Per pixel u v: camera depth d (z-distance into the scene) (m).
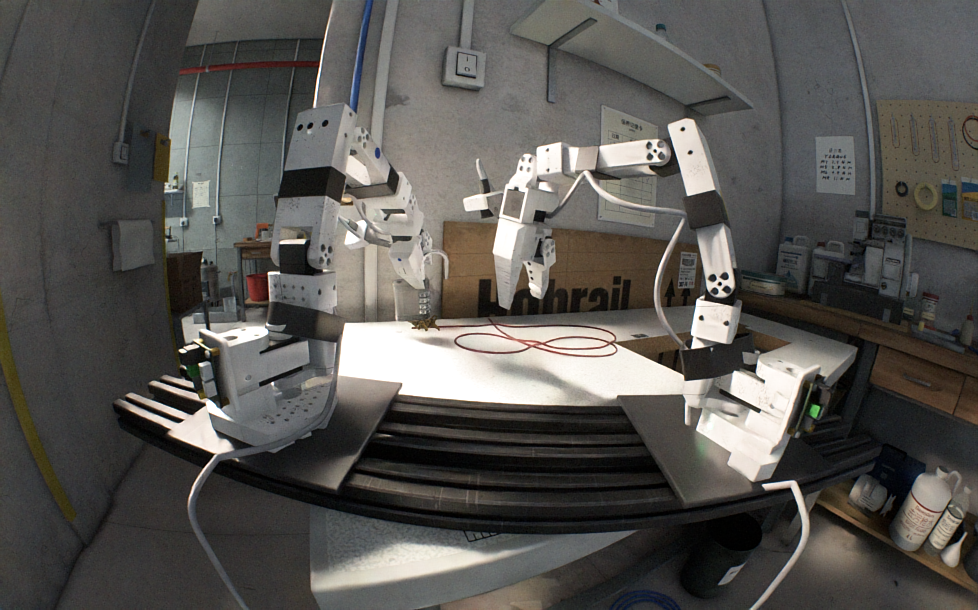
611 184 0.856
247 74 2.941
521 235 0.347
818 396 0.159
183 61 2.527
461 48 0.615
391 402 0.294
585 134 0.801
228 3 2.002
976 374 0.240
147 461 0.945
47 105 0.356
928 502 0.321
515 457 0.238
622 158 0.265
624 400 0.311
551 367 0.487
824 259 0.791
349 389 0.306
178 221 3.016
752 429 0.206
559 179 0.331
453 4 0.606
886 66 0.581
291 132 3.347
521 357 0.522
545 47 0.709
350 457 0.209
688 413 0.265
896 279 0.553
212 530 0.768
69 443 0.524
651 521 0.188
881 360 0.552
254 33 2.699
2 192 0.265
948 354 0.335
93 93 0.572
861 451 0.179
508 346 0.569
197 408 0.250
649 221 0.934
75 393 0.621
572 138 0.790
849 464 0.177
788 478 0.170
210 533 0.753
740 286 1.087
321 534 0.176
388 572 0.157
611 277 0.905
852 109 0.829
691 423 0.263
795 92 1.088
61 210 0.554
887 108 0.650
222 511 0.863
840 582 0.481
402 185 0.377
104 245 0.839
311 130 0.251
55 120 0.422
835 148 0.969
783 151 1.241
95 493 0.583
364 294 0.688
